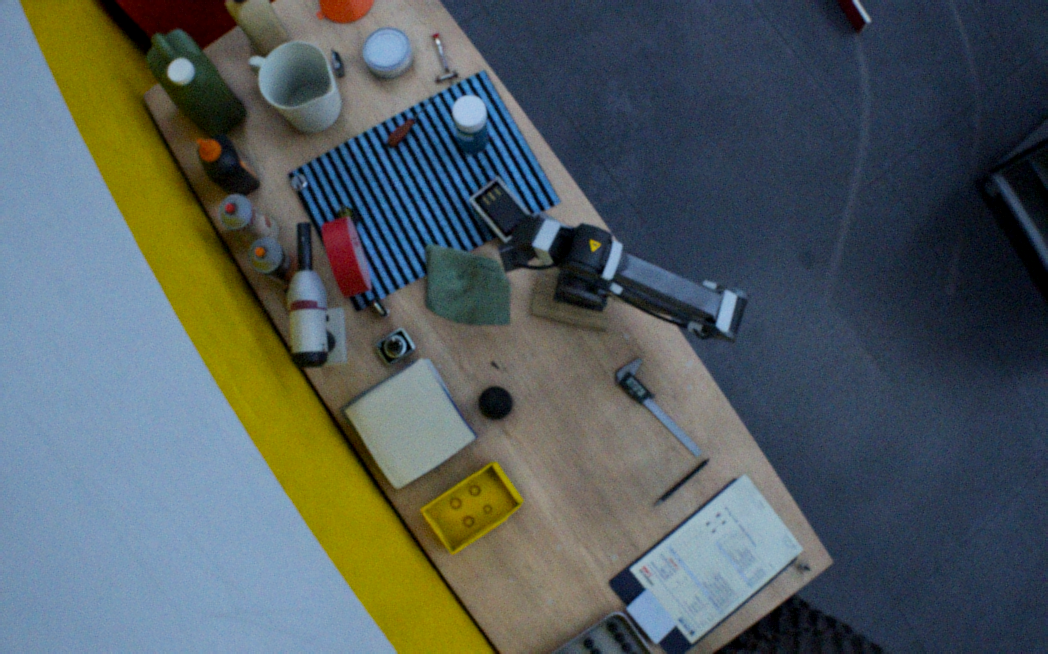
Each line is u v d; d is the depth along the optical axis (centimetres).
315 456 138.6
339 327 163.3
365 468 171.1
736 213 264.0
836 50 270.8
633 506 167.3
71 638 45.3
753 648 163.1
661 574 165.3
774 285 261.2
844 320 259.8
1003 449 254.2
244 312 156.3
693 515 166.7
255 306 169.5
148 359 91.8
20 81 100.2
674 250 262.6
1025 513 251.3
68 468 59.1
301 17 180.1
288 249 173.8
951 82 269.7
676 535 166.2
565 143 266.8
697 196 264.7
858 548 251.0
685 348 171.0
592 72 269.7
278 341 169.9
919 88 269.3
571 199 174.7
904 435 255.2
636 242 263.0
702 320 138.9
